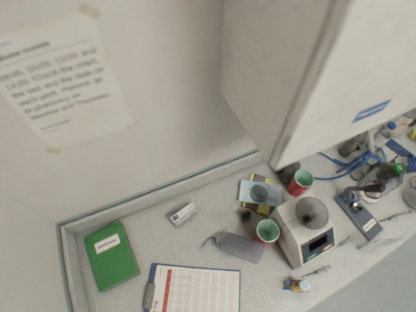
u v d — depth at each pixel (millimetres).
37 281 565
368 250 858
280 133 414
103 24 380
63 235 785
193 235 889
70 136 534
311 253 738
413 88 476
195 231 898
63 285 685
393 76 380
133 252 847
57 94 439
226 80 560
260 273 816
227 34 473
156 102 570
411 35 299
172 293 769
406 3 239
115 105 523
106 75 456
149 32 428
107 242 832
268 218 877
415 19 272
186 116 657
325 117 387
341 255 850
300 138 412
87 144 580
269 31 342
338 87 326
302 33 282
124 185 800
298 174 956
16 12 303
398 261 1624
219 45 517
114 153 650
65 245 766
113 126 569
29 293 508
